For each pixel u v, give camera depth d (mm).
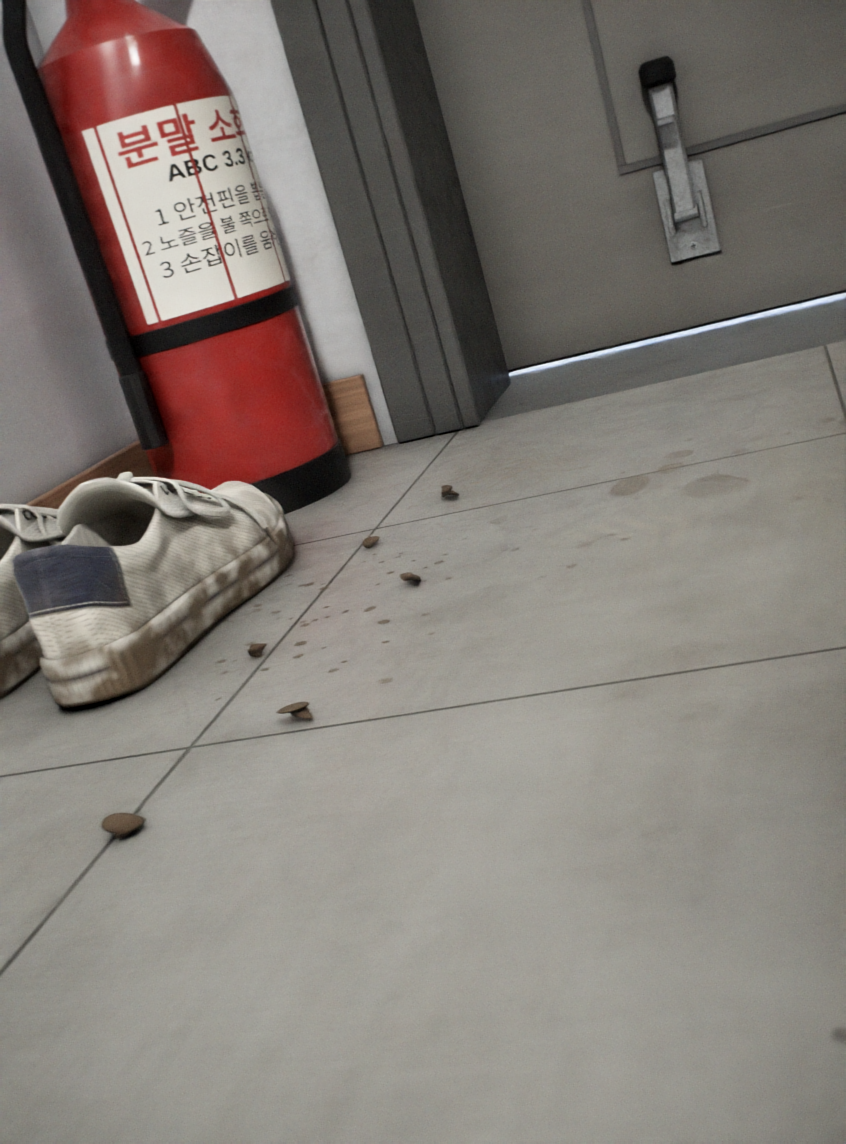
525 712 483
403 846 411
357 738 504
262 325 906
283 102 996
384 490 915
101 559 619
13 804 539
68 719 625
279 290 921
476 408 1041
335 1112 299
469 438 1008
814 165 1060
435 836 411
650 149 1086
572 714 470
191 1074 328
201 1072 327
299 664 607
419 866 396
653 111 1055
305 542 833
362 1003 336
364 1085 305
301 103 981
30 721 639
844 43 1022
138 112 843
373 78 962
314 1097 306
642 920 337
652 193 1098
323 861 416
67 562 611
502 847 393
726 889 340
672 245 1106
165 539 673
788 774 387
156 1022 355
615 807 397
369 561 746
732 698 446
